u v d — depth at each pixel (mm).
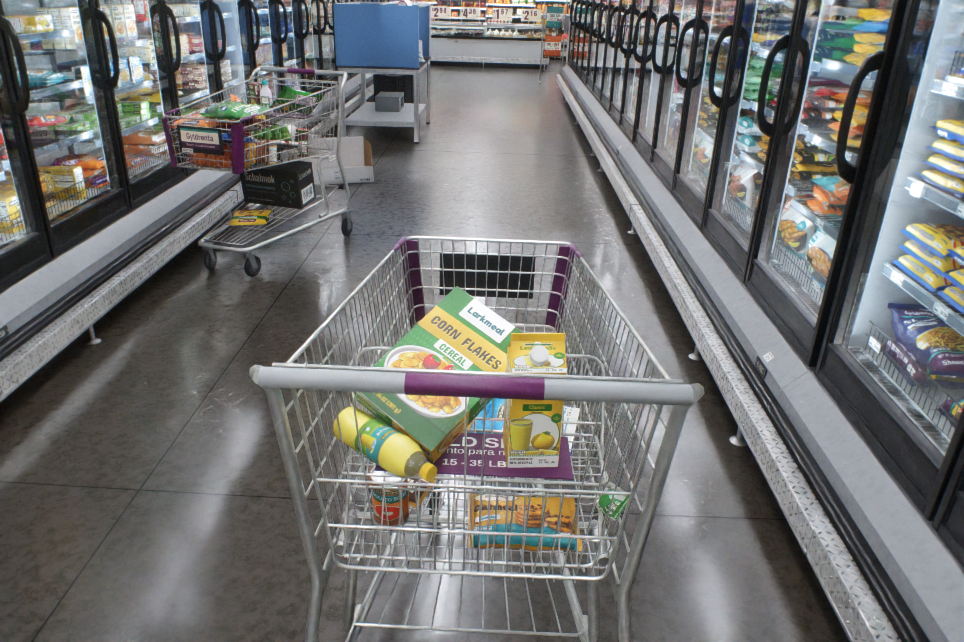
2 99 2904
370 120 7640
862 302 2164
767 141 2994
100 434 2689
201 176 4812
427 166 6784
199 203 4611
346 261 4430
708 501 2438
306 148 4300
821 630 1943
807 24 2623
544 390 1012
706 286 3474
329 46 8372
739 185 3329
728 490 2495
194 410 2861
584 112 8571
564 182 6376
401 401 1269
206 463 2550
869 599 1774
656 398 1010
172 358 3246
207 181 4829
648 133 5429
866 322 2368
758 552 2218
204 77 4876
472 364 1308
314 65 7743
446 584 2069
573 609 1753
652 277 4330
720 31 3695
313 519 2303
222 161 3765
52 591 1988
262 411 2870
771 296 2881
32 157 3064
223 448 2636
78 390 2969
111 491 2392
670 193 4635
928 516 1763
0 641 1826
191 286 4008
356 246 4685
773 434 2447
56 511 2290
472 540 1385
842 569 1868
